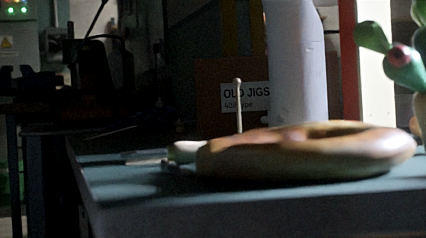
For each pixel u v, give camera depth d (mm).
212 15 2697
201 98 1682
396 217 730
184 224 702
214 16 2666
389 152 795
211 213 705
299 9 1408
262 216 712
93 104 2957
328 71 1675
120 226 693
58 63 7872
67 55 3307
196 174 950
